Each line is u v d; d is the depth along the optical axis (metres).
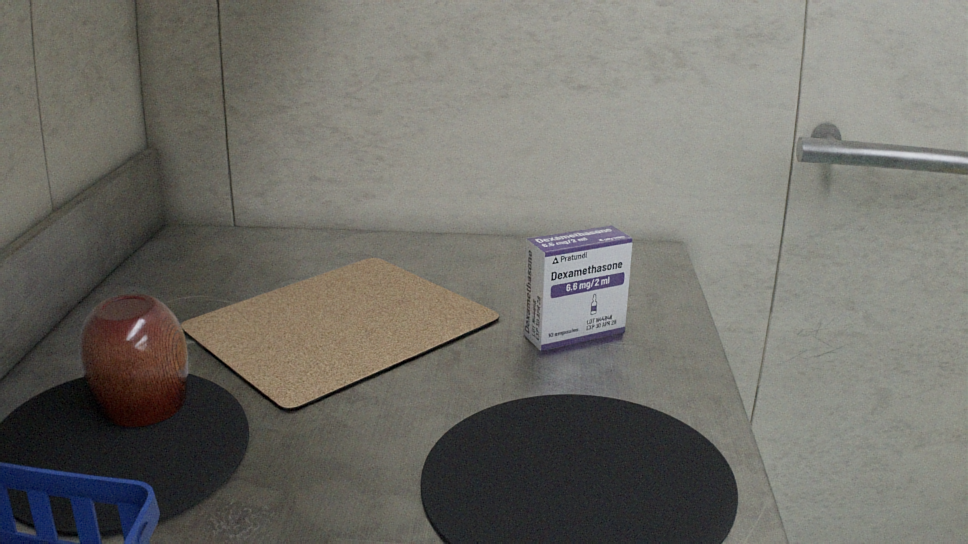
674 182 0.877
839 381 0.952
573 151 0.874
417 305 0.745
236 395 0.609
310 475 0.524
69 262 0.723
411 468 0.533
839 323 0.923
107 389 0.540
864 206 0.867
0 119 0.619
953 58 0.792
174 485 0.503
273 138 0.896
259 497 0.501
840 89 0.821
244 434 0.558
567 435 0.563
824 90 0.824
